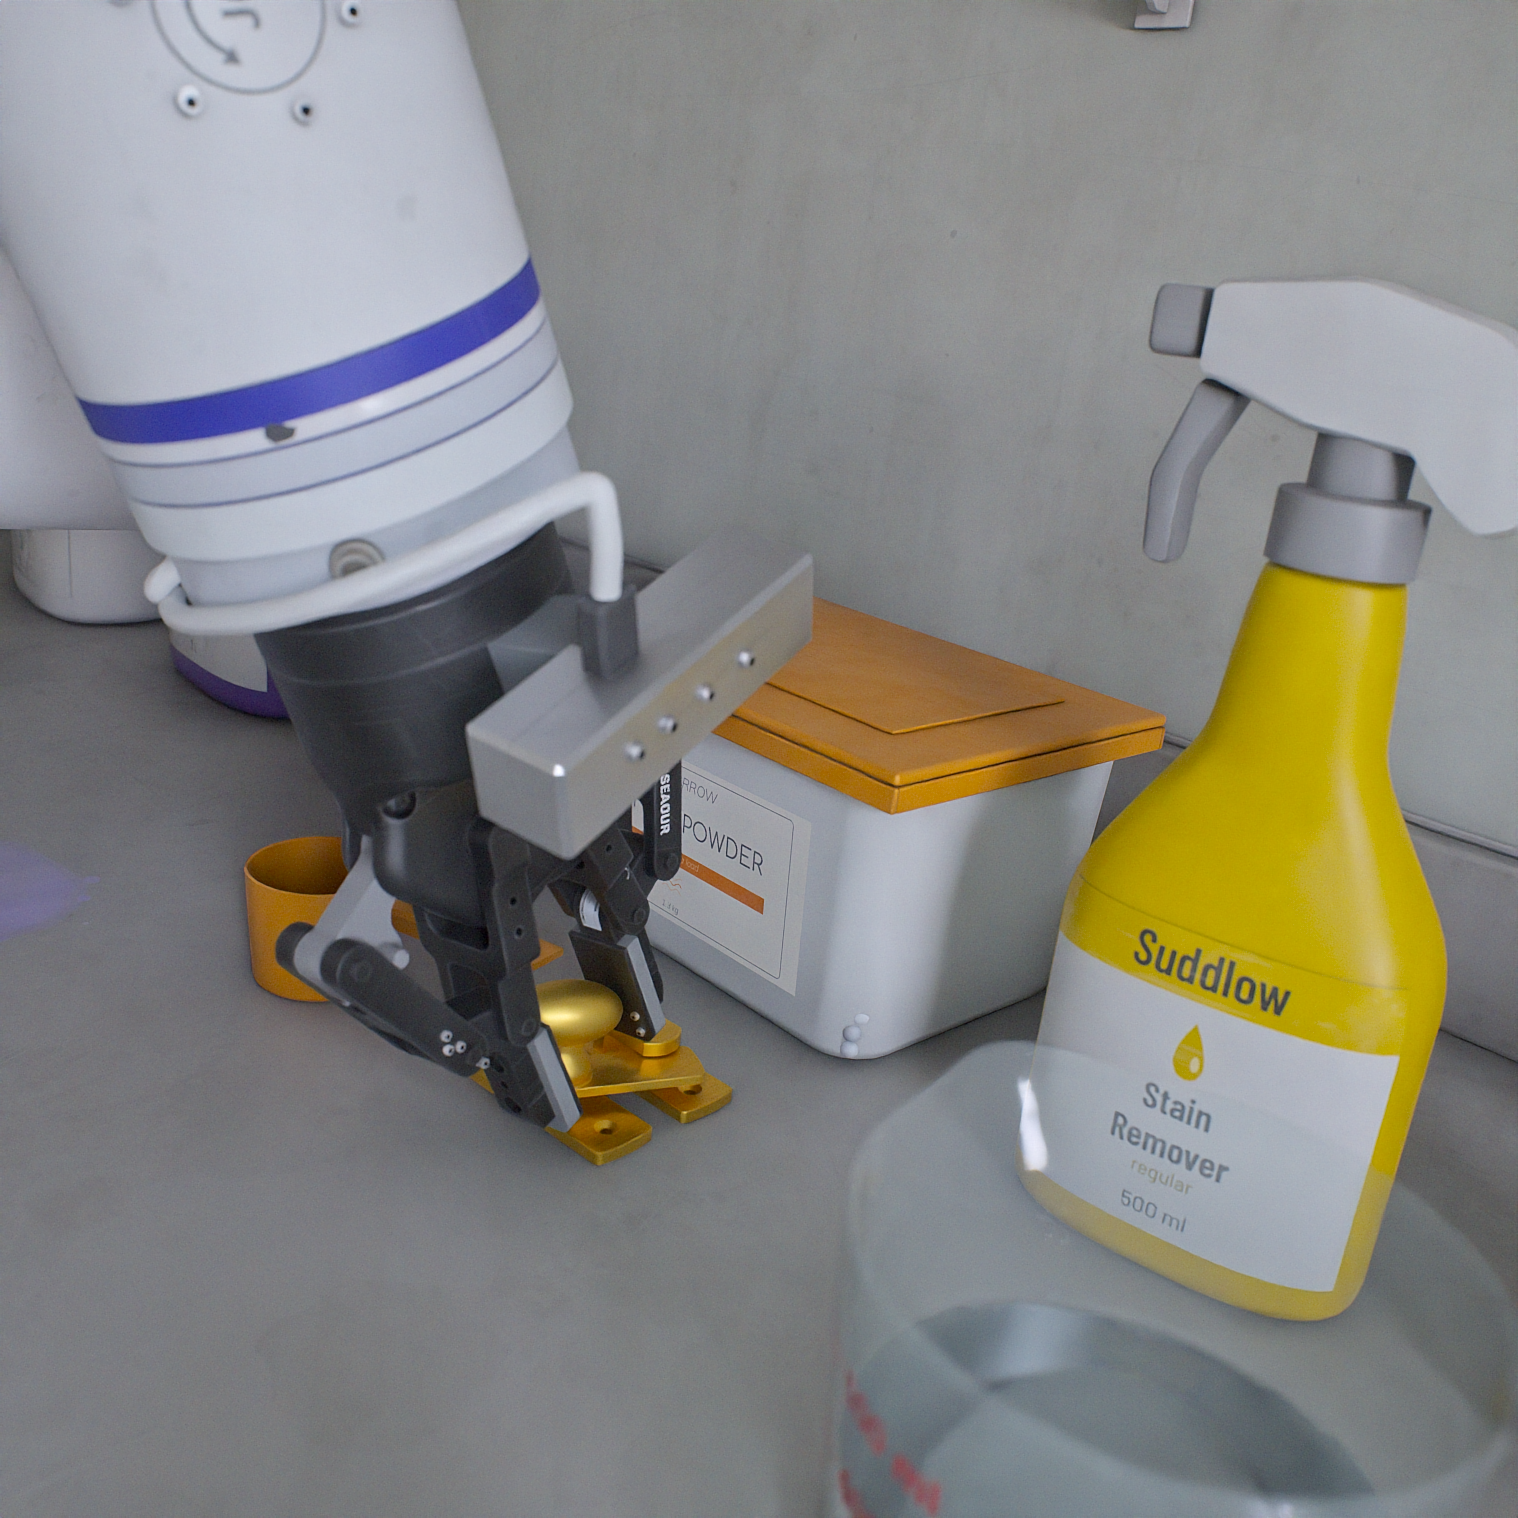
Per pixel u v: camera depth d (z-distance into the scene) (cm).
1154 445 61.3
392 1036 38.1
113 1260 35.7
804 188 72.2
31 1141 39.7
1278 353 34.3
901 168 68.0
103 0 24.0
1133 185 60.2
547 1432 32.1
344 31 25.7
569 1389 33.4
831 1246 39.2
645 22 78.0
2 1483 29.3
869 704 48.3
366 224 26.9
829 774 44.4
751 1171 42.0
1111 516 63.2
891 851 45.0
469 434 29.5
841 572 74.5
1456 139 51.5
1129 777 62.8
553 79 83.8
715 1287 37.2
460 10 88.7
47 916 51.7
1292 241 56.0
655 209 79.7
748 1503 30.9
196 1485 29.8
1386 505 33.6
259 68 25.1
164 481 29.1
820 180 71.5
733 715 47.8
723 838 49.5
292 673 33.0
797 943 47.7
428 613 31.7
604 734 28.6
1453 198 51.8
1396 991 35.0
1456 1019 54.7
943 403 68.4
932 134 66.6
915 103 66.9
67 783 63.3
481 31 87.6
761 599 31.9
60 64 24.6
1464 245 51.8
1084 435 63.5
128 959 49.6
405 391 28.4
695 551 33.2
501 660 32.6
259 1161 40.0
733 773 48.7
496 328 29.6
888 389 70.6
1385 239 53.6
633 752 29.4
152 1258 35.9
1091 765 49.3
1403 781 56.3
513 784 28.8
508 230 30.1
